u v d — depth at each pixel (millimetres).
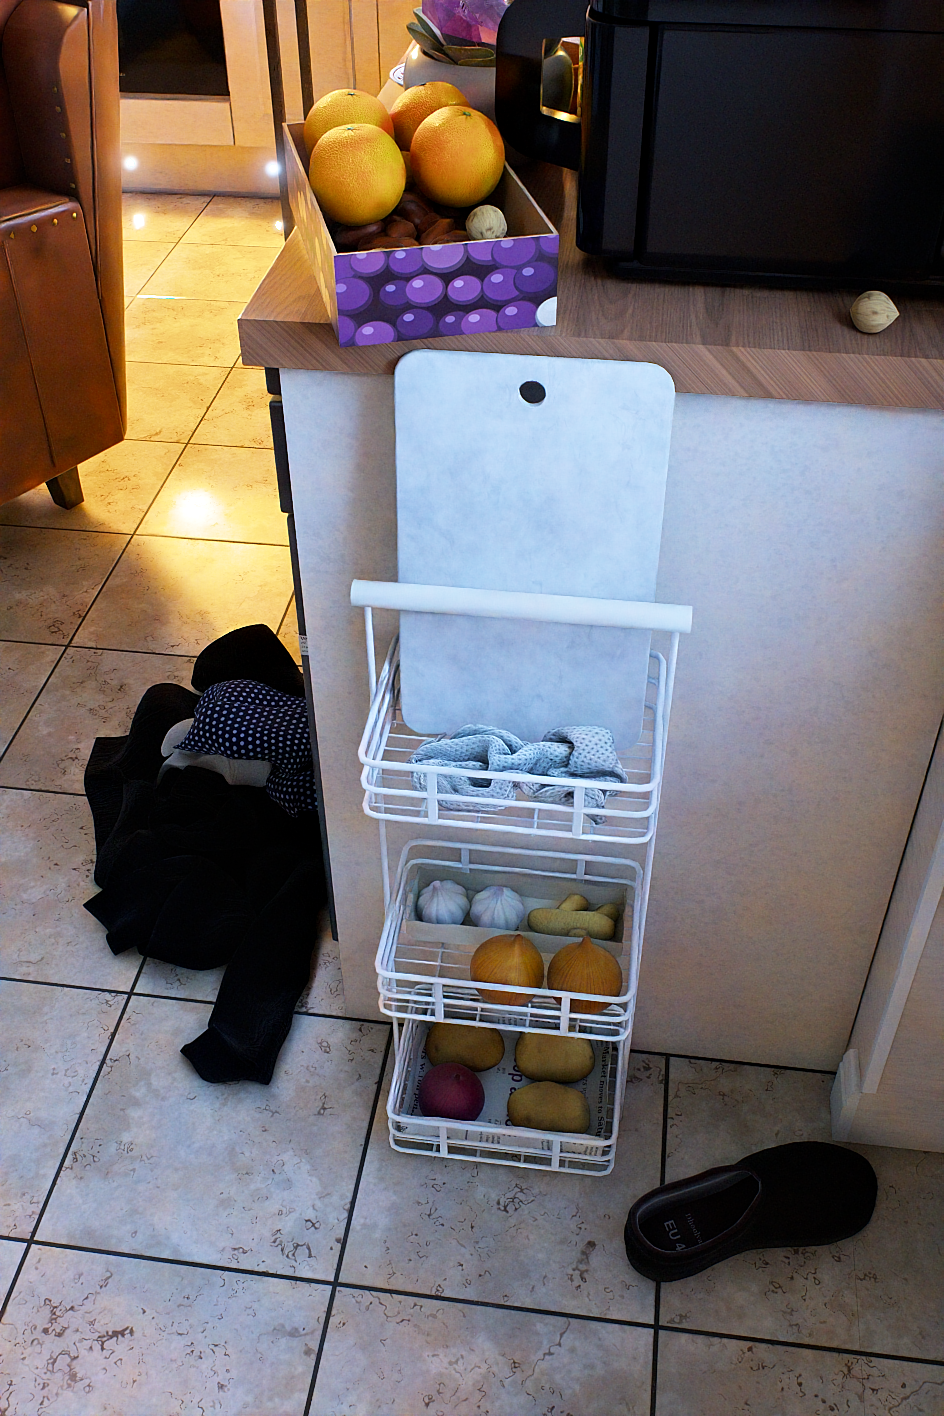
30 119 2129
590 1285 1405
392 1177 1500
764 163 1003
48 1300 1395
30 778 1985
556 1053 1528
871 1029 1446
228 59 3462
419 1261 1426
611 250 1062
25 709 2103
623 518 1091
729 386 1030
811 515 1126
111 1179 1499
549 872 1434
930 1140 1507
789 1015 1544
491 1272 1417
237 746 1804
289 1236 1448
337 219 1069
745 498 1124
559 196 1242
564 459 1070
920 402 1017
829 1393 1321
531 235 991
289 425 1139
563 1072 1525
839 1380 1330
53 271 2169
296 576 1274
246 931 1707
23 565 2398
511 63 1120
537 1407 1313
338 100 1113
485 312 1019
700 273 1068
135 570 2384
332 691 1324
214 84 3507
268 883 1773
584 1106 1485
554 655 1171
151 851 1757
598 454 1063
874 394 1018
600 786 1098
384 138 1045
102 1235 1449
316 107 1120
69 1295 1399
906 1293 1396
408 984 1604
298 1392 1324
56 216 2133
